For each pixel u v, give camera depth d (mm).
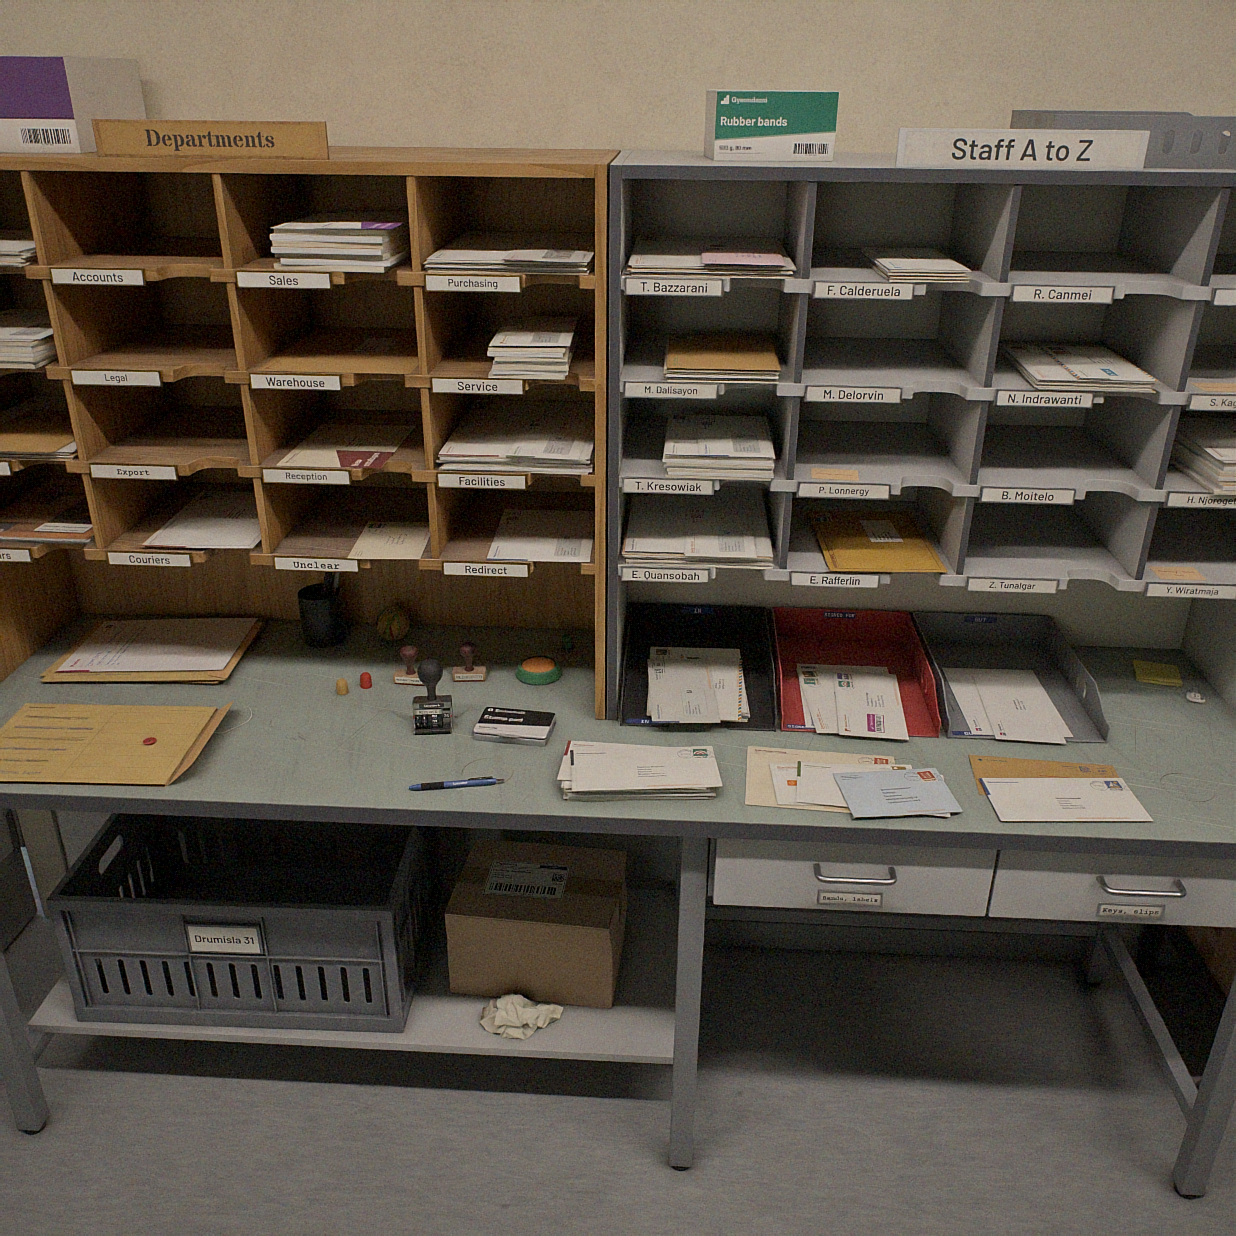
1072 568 1753
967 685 1976
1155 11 1702
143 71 1818
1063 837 1593
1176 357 1593
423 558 1767
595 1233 1880
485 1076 2174
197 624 2146
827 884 1679
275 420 1781
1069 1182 1975
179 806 1659
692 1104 1915
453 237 1795
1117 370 1626
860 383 1618
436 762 1750
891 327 1900
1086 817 1626
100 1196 1934
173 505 1975
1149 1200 1944
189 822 2331
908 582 2096
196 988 2016
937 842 1609
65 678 1966
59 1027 2048
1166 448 1624
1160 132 1501
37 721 1840
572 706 1910
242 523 1868
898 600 2112
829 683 1973
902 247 1844
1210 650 2002
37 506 1932
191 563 1786
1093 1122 2089
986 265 1606
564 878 2140
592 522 1911
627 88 1788
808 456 1783
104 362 1697
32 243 1654
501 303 1920
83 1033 2051
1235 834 1599
